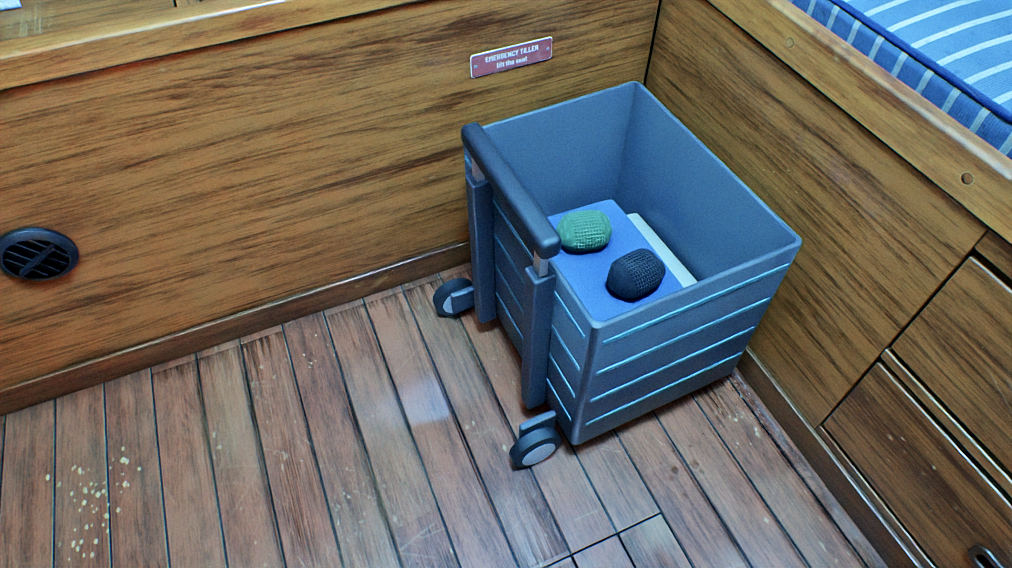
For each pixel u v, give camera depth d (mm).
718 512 935
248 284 1050
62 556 897
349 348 1112
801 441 979
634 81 978
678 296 722
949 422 720
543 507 939
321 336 1128
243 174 894
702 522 925
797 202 834
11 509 938
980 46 642
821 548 902
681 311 751
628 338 744
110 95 743
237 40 755
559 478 966
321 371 1084
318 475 970
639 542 908
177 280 984
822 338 873
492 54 914
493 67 931
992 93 601
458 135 1000
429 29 847
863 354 810
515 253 861
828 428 922
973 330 655
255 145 868
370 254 1116
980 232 615
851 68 687
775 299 941
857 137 713
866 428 848
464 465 979
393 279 1178
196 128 816
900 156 672
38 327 942
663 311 733
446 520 927
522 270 858
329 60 822
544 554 898
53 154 766
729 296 786
